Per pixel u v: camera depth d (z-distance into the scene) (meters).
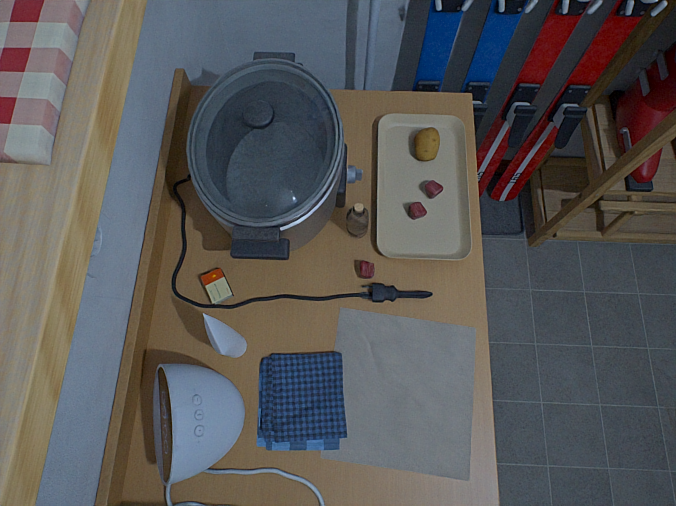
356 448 0.733
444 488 0.715
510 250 1.786
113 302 0.706
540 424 1.582
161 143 0.866
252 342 0.789
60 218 0.183
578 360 1.650
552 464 1.542
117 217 0.709
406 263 0.833
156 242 0.810
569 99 1.286
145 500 0.712
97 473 0.676
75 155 0.192
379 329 0.794
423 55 1.178
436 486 0.716
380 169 0.879
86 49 0.210
